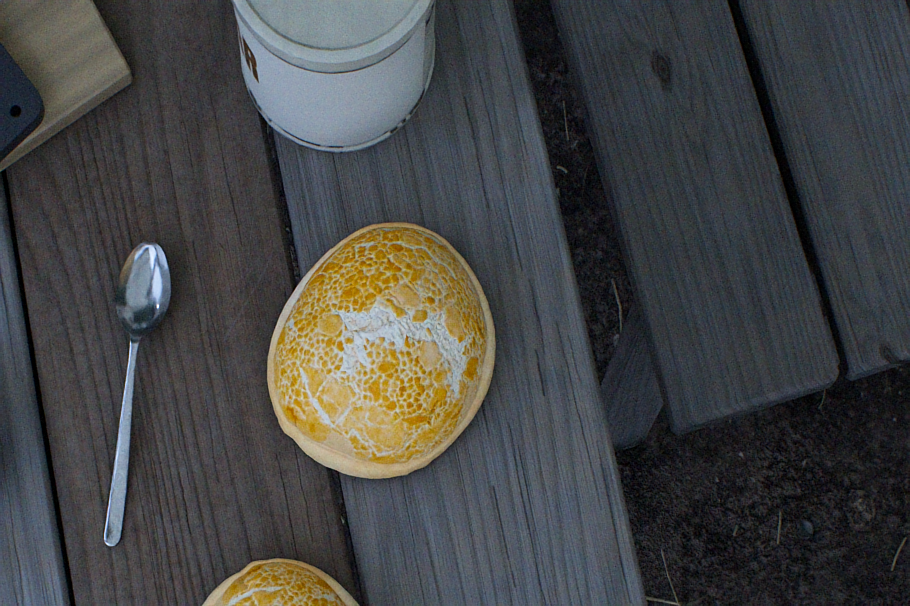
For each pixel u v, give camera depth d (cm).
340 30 90.1
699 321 129.4
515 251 99.4
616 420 160.7
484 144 100.4
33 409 98.8
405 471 96.4
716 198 130.8
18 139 99.1
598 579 96.3
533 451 97.5
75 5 100.9
